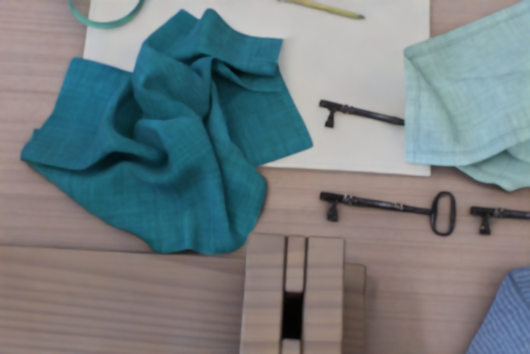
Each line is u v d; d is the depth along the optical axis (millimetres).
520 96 694
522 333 639
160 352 634
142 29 735
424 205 693
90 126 704
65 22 741
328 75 724
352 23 740
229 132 705
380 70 726
